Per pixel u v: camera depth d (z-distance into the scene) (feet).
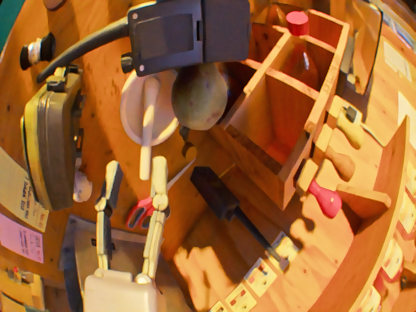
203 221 1.700
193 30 0.376
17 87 0.201
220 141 0.999
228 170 1.613
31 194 0.392
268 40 0.849
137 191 0.952
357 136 0.461
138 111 0.694
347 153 1.128
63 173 0.231
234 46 0.455
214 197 1.051
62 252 0.626
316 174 1.265
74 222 0.634
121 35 0.352
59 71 0.249
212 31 0.409
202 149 1.197
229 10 0.382
